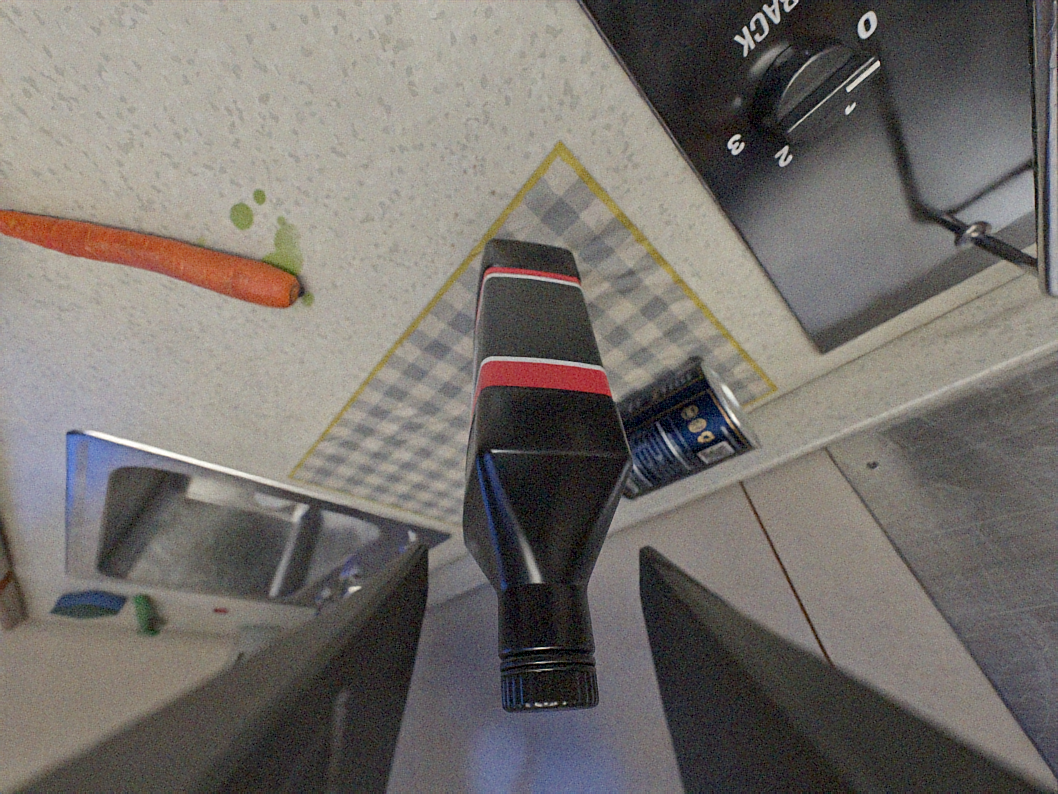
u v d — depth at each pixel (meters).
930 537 0.267
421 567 0.079
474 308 0.281
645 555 0.078
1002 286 0.286
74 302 0.265
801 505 0.337
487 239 0.242
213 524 0.801
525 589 0.128
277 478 0.451
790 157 0.210
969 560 0.250
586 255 0.254
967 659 0.237
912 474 0.288
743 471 0.372
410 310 0.282
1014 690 0.218
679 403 0.298
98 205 0.219
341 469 0.441
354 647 0.052
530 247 0.230
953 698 0.235
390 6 0.164
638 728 0.360
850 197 0.228
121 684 0.896
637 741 0.356
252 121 0.192
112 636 0.925
